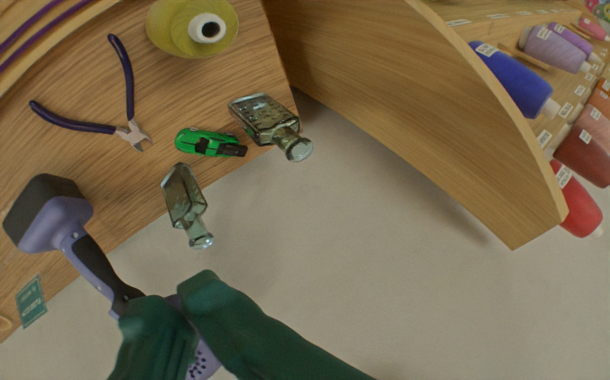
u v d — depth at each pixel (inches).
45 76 4.08
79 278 11.18
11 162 4.70
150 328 2.12
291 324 8.70
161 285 10.33
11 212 4.39
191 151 9.44
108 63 5.32
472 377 6.23
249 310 2.39
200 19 3.35
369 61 8.23
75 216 6.09
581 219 5.85
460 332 7.38
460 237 9.48
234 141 10.25
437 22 4.98
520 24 7.80
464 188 8.57
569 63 7.26
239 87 9.08
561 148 7.95
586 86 8.20
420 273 9.01
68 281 9.97
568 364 5.11
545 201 5.39
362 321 8.38
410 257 9.45
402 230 10.15
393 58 7.15
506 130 5.40
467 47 5.04
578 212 5.90
